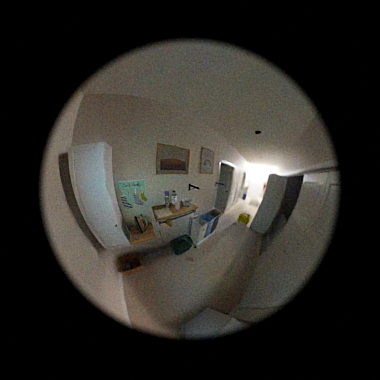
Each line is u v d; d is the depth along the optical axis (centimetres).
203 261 103.6
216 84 26.5
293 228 33.2
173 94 43.2
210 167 144.2
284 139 54.8
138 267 60.9
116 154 49.8
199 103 57.9
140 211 82.8
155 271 73.9
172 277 69.5
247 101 34.3
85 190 26.0
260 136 89.7
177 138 87.0
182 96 47.1
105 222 41.8
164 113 63.3
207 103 56.1
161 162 84.2
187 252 124.2
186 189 121.9
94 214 33.5
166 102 55.2
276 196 118.2
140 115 48.8
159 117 62.4
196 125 96.8
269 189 136.9
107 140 38.2
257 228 162.0
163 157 83.8
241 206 349.8
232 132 115.7
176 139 86.7
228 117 74.9
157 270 76.7
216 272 78.5
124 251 71.6
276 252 42.7
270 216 129.9
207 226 138.8
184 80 25.3
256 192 521.0
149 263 85.6
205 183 148.5
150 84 24.1
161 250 113.8
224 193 269.0
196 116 87.2
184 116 79.8
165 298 33.2
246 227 190.9
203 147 117.5
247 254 100.7
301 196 33.9
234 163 224.6
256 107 36.0
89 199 29.5
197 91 39.0
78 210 24.0
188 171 112.6
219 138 140.8
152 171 81.2
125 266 57.4
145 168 74.9
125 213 69.9
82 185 23.4
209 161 137.6
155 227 102.8
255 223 171.7
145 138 63.7
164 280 61.8
